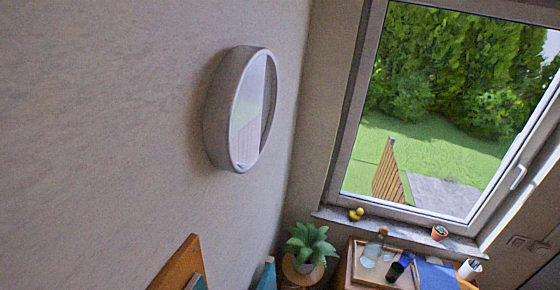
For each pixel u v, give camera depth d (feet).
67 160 0.537
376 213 4.467
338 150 4.115
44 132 0.472
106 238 0.701
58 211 0.535
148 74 0.739
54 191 0.518
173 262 1.076
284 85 2.510
